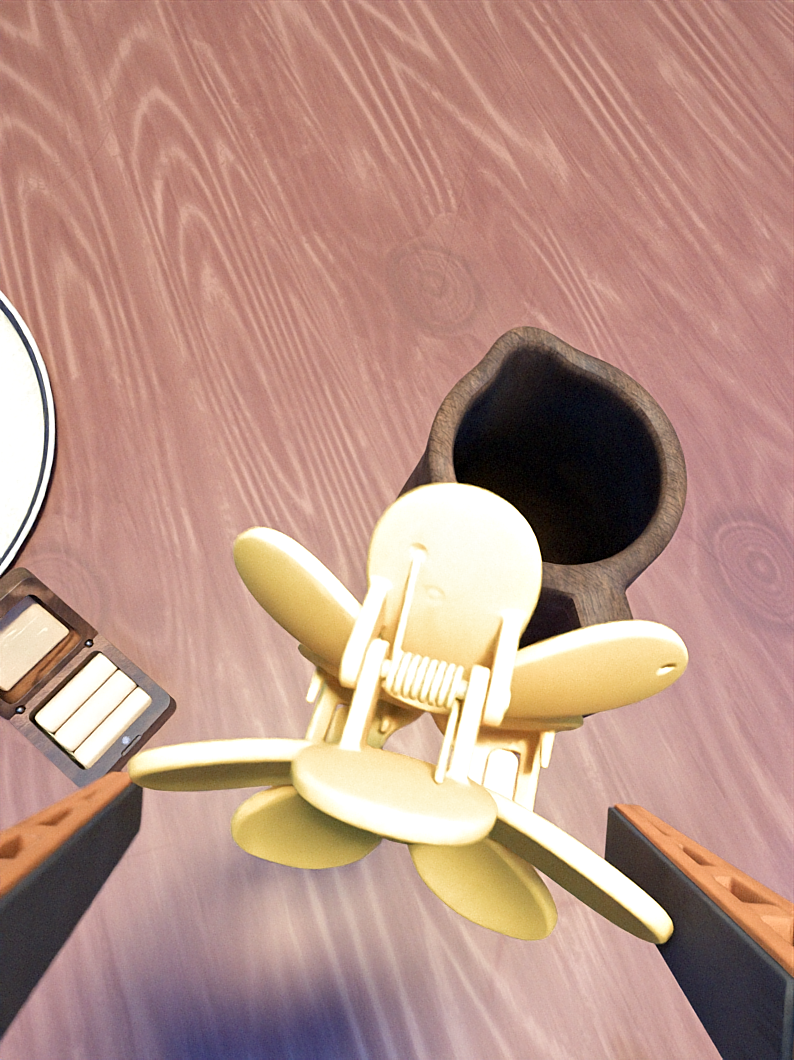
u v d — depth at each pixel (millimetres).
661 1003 369
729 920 73
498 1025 359
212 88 613
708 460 503
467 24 675
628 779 412
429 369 515
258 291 531
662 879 88
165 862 376
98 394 485
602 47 677
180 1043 346
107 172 565
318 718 136
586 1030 362
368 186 582
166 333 509
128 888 370
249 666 420
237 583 440
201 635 425
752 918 72
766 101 664
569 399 324
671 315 553
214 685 414
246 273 537
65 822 85
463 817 70
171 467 468
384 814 67
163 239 543
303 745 91
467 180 594
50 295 514
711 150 632
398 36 660
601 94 650
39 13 632
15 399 478
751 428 517
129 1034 346
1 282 515
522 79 650
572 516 410
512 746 135
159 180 567
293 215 563
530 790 129
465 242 567
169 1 653
